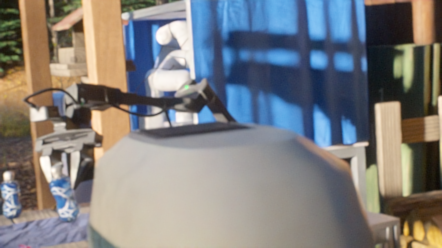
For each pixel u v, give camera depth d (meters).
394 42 3.398
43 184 3.312
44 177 3.312
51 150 1.623
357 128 3.087
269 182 0.537
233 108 2.903
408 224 2.701
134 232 0.571
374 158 3.343
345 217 0.550
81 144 1.589
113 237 0.608
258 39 2.919
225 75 2.890
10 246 1.718
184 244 0.530
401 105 3.158
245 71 2.900
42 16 3.264
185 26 3.541
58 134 1.613
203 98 1.846
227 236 0.520
